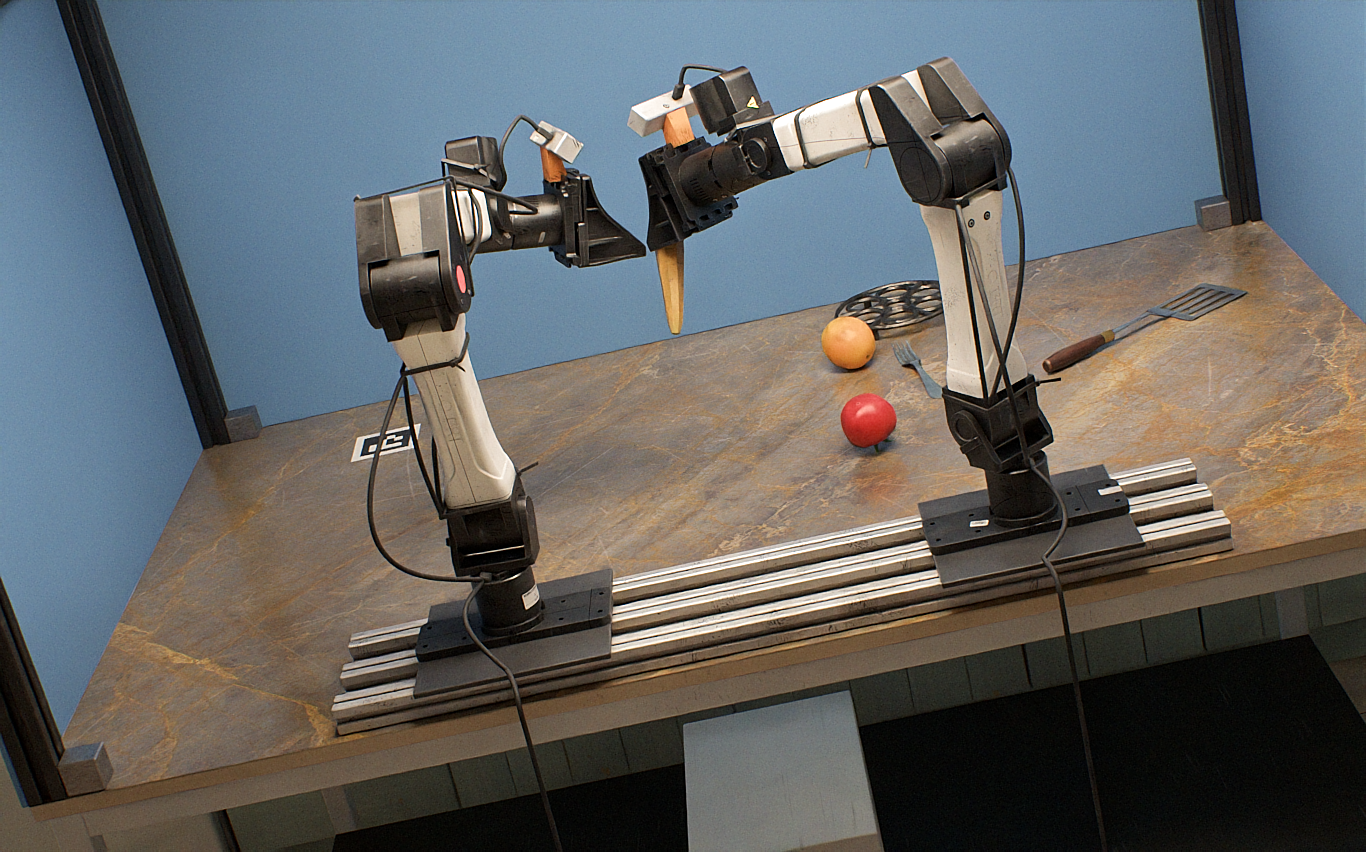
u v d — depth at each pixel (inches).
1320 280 106.33
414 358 80.91
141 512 106.50
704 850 104.67
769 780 109.28
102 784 84.65
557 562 95.26
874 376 107.54
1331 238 102.71
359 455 113.21
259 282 117.66
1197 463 90.34
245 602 98.73
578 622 85.08
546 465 106.16
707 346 117.02
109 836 135.67
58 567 93.65
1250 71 111.76
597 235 94.12
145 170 114.61
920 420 101.08
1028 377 83.54
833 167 116.15
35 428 94.47
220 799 85.40
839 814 105.00
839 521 92.79
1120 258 115.56
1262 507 85.39
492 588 84.70
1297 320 102.26
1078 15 113.49
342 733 84.55
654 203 94.17
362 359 119.43
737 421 106.00
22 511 90.88
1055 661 135.51
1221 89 113.54
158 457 111.13
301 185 115.74
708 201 92.30
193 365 118.02
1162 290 109.80
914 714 139.18
